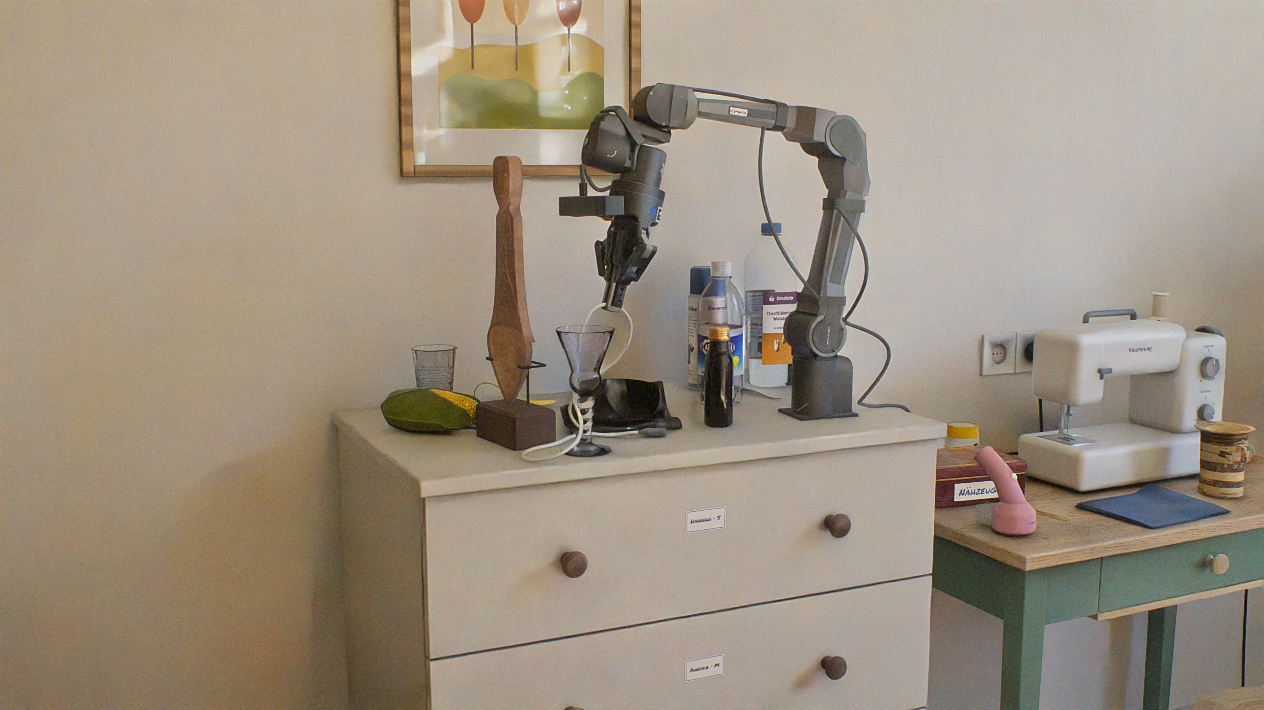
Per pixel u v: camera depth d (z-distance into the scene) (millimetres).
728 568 1722
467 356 2031
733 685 1751
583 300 2104
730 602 1731
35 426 1770
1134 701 2809
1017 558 1899
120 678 1866
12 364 1747
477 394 2047
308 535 1959
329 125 1889
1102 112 2535
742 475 1711
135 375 1819
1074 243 2549
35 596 1800
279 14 1836
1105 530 2014
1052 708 2701
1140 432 2355
